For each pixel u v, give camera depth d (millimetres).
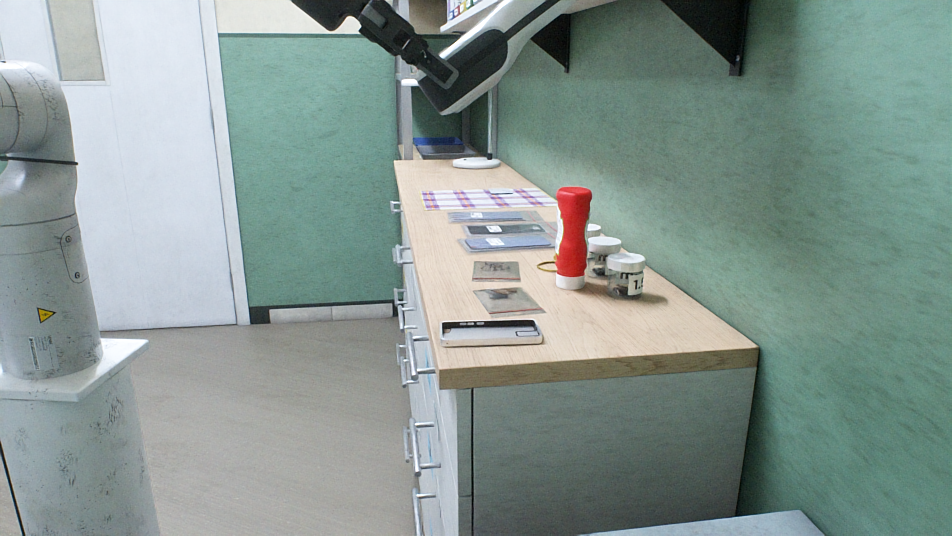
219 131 3069
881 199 596
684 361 789
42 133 656
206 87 3013
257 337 3225
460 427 769
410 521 1913
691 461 836
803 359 720
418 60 614
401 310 1712
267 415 2497
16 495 730
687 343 809
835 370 669
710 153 902
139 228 3155
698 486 851
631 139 1181
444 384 747
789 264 738
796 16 704
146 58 2936
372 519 1920
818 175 681
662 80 1042
